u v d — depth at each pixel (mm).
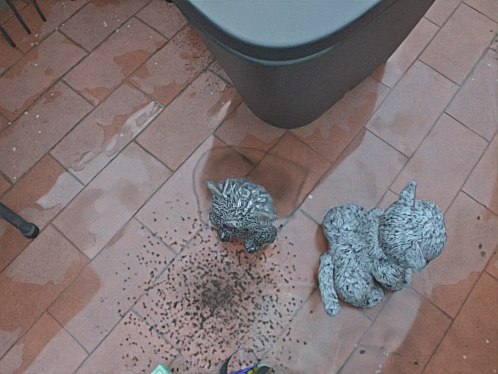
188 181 1045
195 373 887
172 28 1217
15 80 1147
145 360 895
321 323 928
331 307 833
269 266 973
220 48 674
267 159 1069
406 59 1189
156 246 986
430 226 734
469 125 1114
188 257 977
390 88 1153
